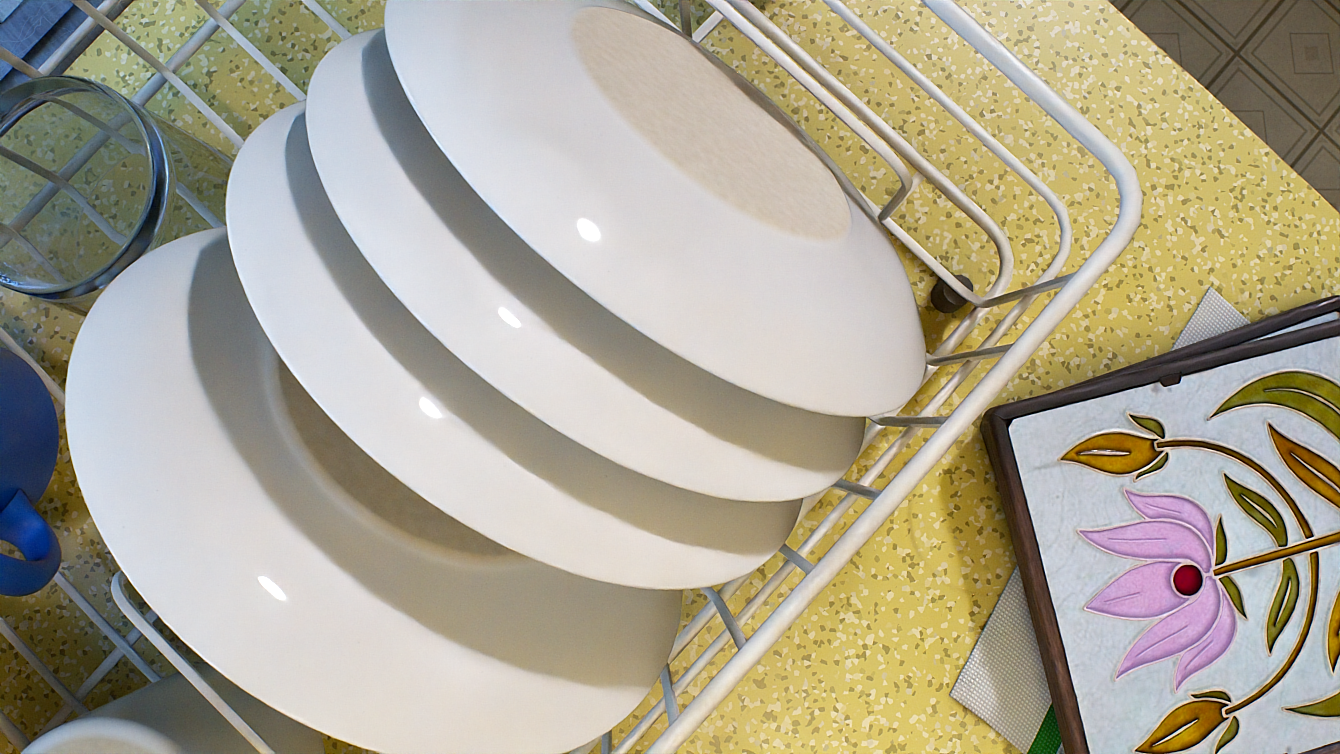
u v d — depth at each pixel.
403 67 0.272
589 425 0.257
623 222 0.262
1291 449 0.413
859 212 0.359
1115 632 0.406
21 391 0.396
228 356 0.290
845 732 0.429
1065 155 0.451
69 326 0.442
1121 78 0.454
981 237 0.448
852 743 0.428
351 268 0.269
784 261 0.293
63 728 0.314
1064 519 0.410
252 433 0.276
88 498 0.253
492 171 0.257
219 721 0.345
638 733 0.355
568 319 0.264
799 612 0.311
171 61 0.428
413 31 0.282
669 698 0.343
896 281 0.344
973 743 0.429
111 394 0.269
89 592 0.432
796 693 0.430
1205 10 1.403
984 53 0.328
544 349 0.257
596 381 0.261
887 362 0.309
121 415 0.265
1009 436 0.414
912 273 0.446
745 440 0.283
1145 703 0.404
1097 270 0.320
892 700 0.430
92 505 0.252
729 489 0.277
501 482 0.257
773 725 0.429
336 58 0.304
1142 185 0.450
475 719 0.269
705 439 0.274
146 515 0.252
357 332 0.258
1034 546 0.408
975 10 0.457
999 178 0.450
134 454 0.260
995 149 0.374
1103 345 0.444
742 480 0.280
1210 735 0.402
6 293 0.444
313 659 0.252
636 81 0.309
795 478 0.296
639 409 0.264
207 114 0.427
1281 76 1.396
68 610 0.432
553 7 0.319
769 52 0.353
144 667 0.407
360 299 0.264
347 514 0.275
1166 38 1.399
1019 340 0.319
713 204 0.286
